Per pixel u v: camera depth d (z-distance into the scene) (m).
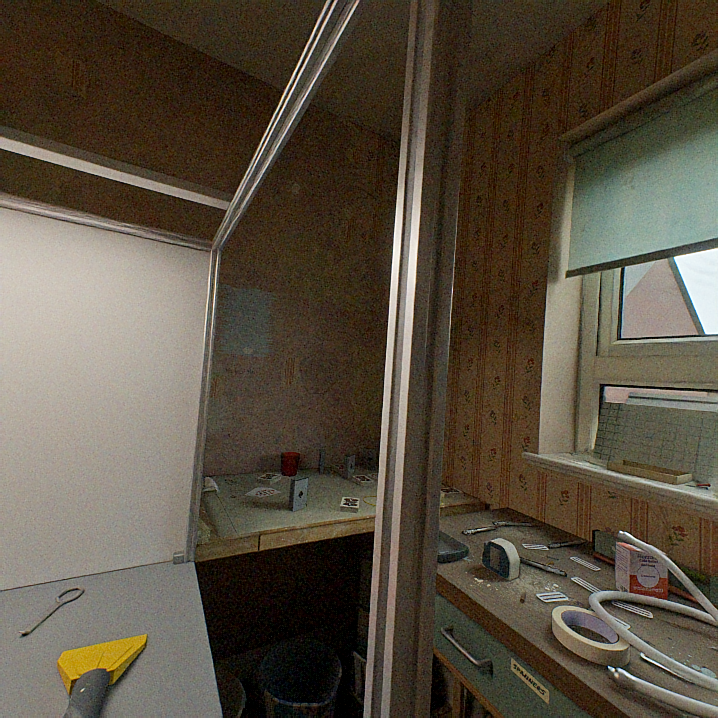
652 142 1.093
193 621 0.606
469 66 1.402
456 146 0.159
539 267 1.272
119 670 0.493
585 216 1.232
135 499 0.753
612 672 0.556
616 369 1.230
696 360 1.062
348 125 1.729
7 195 0.650
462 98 0.160
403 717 0.146
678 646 0.656
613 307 1.270
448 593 0.789
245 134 1.502
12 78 1.171
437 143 0.154
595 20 1.189
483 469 1.406
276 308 1.563
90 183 1.258
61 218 0.693
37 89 1.198
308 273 1.633
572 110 1.223
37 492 0.683
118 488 0.739
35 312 0.681
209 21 1.303
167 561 0.850
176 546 0.787
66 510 0.703
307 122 1.631
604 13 1.167
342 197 1.714
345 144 1.722
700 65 0.977
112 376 0.734
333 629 1.686
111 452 0.734
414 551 0.154
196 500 0.787
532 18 1.217
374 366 1.801
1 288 0.661
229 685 1.201
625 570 0.796
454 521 1.126
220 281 1.455
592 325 1.304
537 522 1.174
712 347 1.050
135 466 0.752
